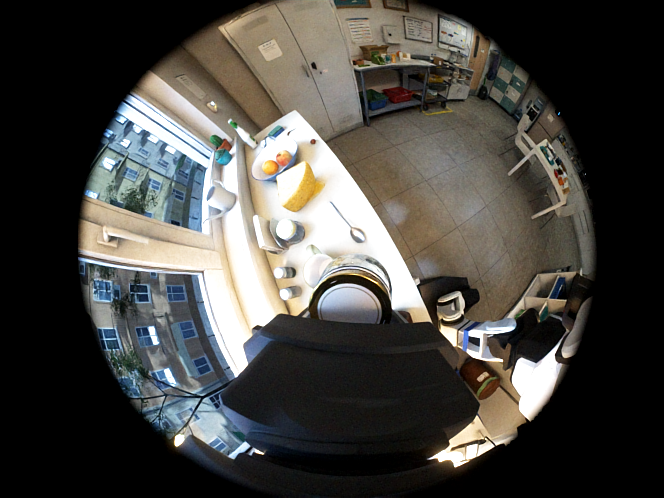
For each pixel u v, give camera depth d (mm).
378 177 1448
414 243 1275
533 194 812
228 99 688
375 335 61
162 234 217
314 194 553
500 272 970
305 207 553
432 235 1242
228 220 491
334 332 64
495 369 513
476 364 753
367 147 1537
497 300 932
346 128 1578
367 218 493
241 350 302
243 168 664
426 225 1269
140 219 140
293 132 660
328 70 721
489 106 1088
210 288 320
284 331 60
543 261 678
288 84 753
